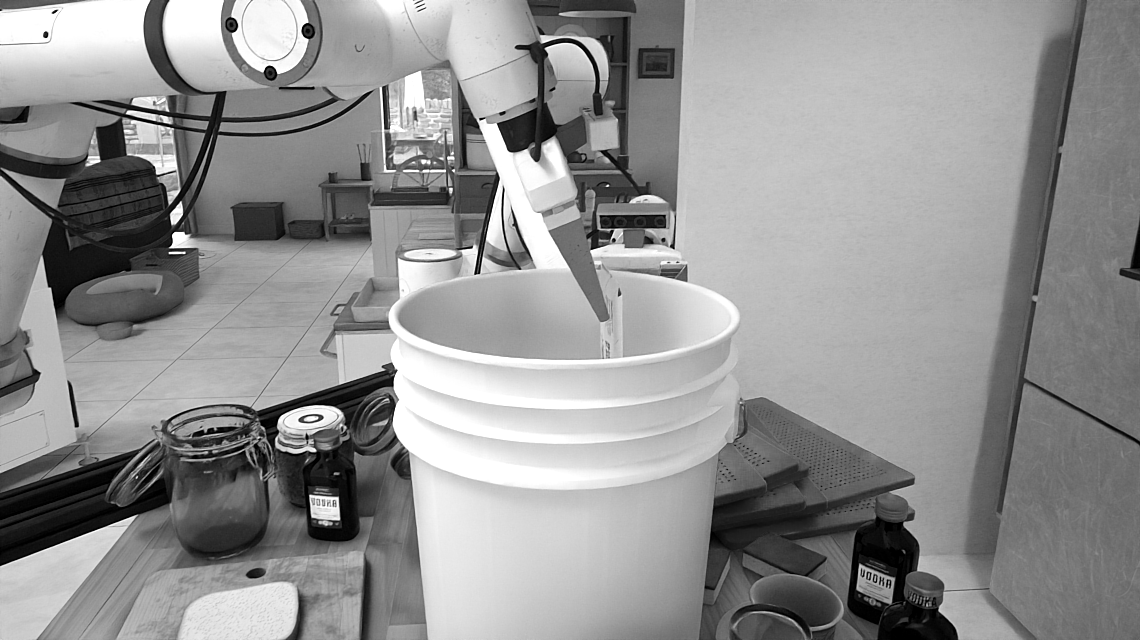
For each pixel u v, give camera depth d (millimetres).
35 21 629
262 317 5276
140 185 6619
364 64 632
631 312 840
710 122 2180
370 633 848
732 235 2271
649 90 5912
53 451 3342
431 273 1421
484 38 646
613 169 5617
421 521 696
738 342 2361
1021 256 2369
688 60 2181
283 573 920
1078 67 1965
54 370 3086
